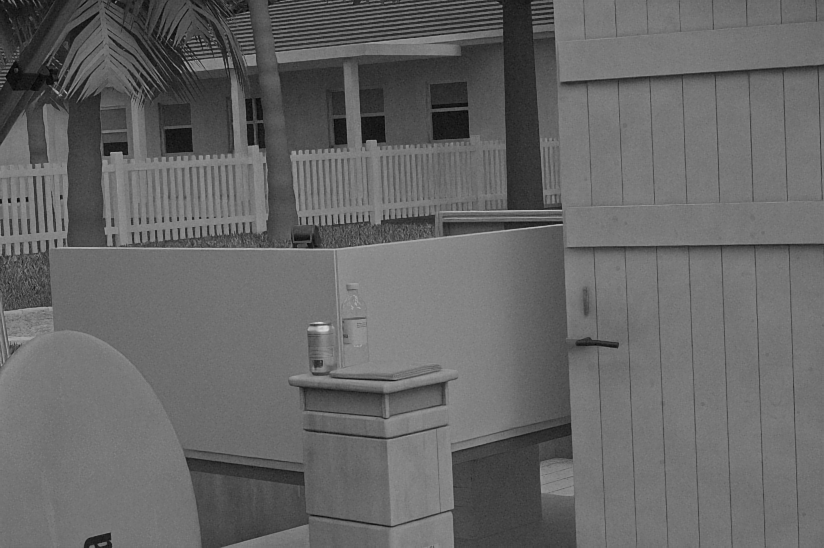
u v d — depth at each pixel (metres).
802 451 4.635
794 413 4.640
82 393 3.002
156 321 5.209
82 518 2.967
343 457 4.120
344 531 4.139
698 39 4.655
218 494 7.047
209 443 5.096
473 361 5.107
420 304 4.935
